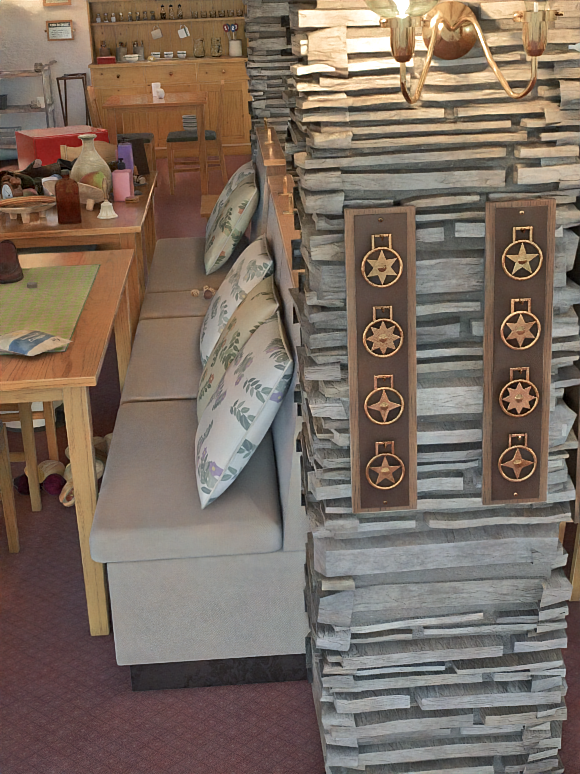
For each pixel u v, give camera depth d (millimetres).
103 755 2748
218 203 5647
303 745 2754
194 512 2918
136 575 2871
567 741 2728
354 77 2006
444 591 2347
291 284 3171
